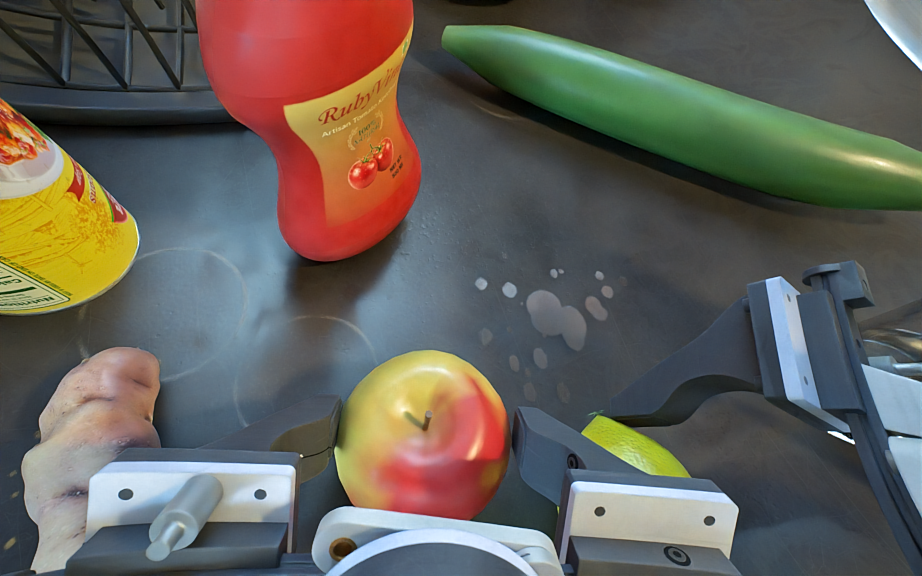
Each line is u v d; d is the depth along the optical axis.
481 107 0.348
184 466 0.120
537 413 0.197
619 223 0.307
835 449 0.251
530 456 0.182
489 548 0.099
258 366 0.253
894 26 0.389
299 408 0.179
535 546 0.109
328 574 0.101
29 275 0.238
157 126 0.322
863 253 0.305
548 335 0.270
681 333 0.275
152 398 0.223
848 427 0.177
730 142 0.296
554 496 0.176
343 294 0.275
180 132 0.321
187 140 0.319
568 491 0.132
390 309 0.272
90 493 0.118
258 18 0.155
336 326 0.266
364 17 0.166
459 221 0.302
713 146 0.300
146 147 0.314
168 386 0.247
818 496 0.241
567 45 0.315
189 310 0.266
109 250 0.259
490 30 0.327
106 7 0.360
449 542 0.097
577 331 0.271
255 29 0.156
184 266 0.278
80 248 0.245
